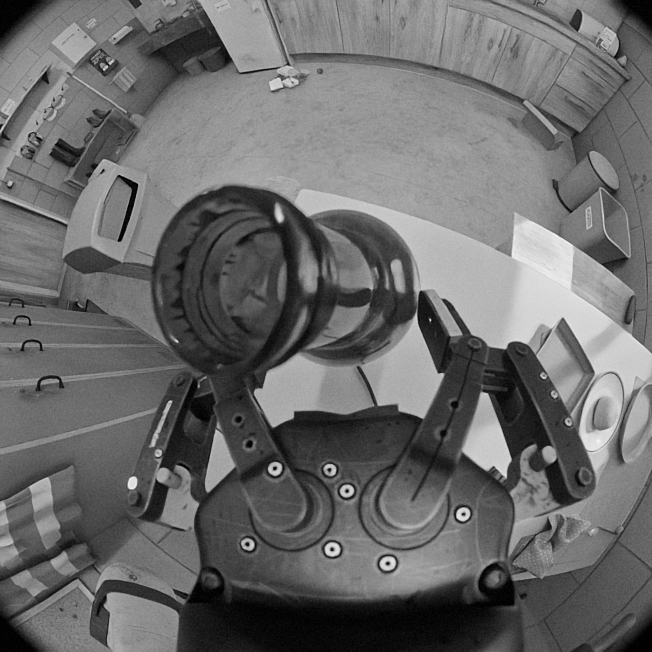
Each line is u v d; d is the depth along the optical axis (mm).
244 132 1357
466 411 51
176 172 1439
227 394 73
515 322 367
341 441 57
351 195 1194
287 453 56
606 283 545
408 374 395
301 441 58
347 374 411
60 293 1721
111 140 1559
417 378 392
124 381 683
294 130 1288
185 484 54
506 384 70
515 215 635
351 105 1240
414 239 406
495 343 372
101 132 1363
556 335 340
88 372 580
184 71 1705
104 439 422
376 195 1173
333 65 1304
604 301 546
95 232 577
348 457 53
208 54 1374
